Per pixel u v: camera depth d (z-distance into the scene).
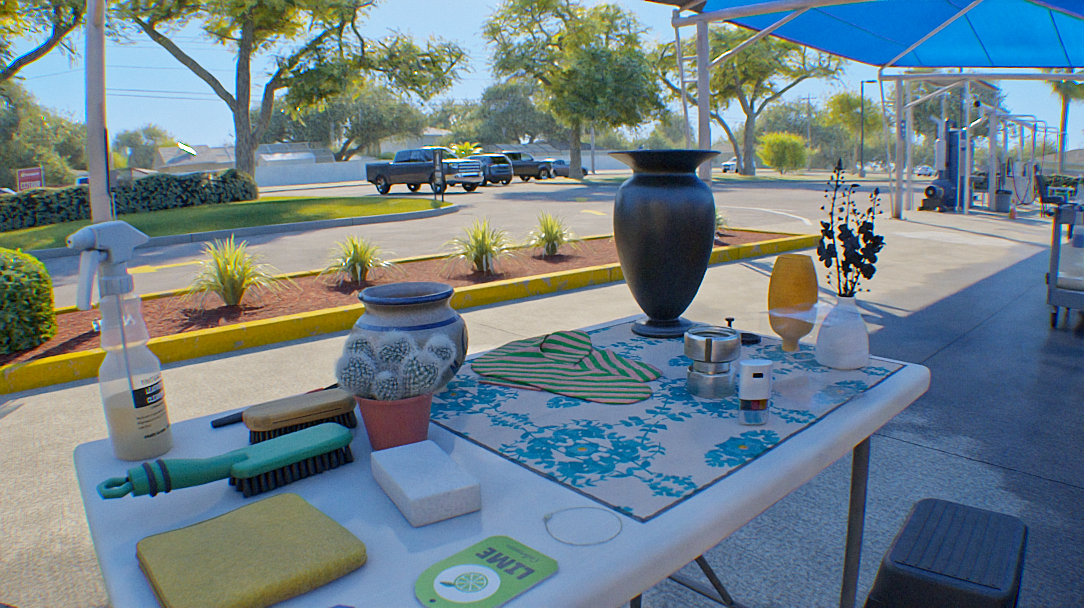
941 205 14.723
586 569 0.470
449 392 0.859
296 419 0.695
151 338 3.762
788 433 0.696
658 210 1.024
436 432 0.731
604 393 0.833
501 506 0.566
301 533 0.488
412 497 0.529
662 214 1.023
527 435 0.717
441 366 0.701
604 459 0.653
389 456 0.607
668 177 1.039
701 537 0.534
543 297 5.225
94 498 0.554
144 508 0.542
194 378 3.305
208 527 0.487
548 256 6.787
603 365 0.949
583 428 0.733
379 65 22.160
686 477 0.608
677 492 0.580
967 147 13.476
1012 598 0.942
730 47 36.159
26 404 2.844
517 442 0.699
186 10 18.274
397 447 0.627
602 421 0.751
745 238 8.131
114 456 0.648
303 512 0.520
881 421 0.780
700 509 0.550
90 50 3.734
